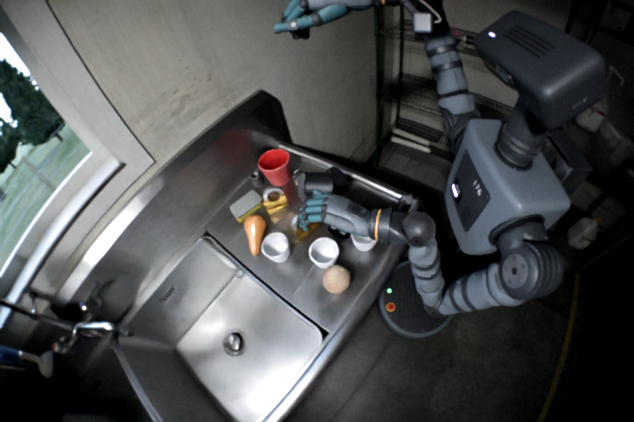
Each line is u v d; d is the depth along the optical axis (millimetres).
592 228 786
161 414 428
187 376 719
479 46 227
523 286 238
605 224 948
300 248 659
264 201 708
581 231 858
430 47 407
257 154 848
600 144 615
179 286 740
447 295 428
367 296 527
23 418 253
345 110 1291
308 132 1114
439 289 445
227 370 750
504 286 277
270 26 659
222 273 908
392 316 1082
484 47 216
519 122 245
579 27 484
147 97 484
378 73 1251
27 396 282
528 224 259
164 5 383
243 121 727
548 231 1075
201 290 843
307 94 979
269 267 641
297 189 788
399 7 1150
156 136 556
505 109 1166
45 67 238
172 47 467
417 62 1401
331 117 1211
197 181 686
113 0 282
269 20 642
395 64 1528
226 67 626
